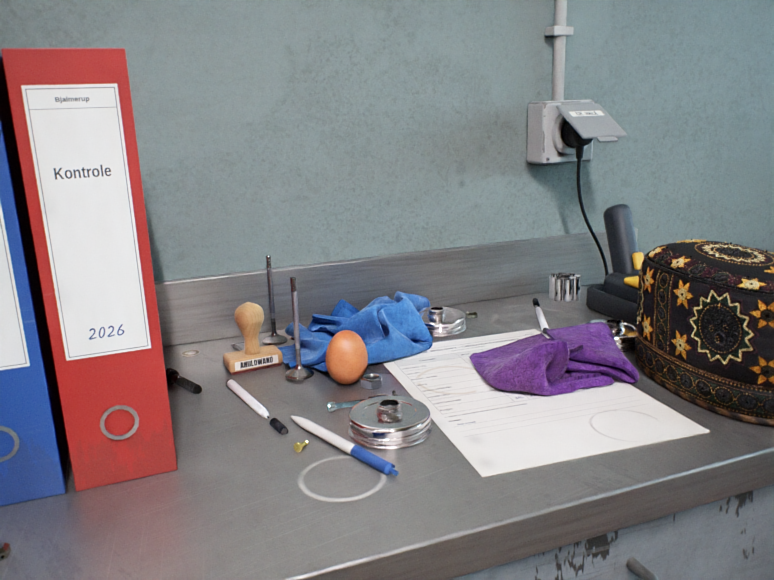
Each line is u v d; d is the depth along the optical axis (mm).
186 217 833
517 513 481
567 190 1022
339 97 866
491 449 569
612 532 549
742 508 600
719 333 605
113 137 479
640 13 995
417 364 758
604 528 509
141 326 516
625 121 1030
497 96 944
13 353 488
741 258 640
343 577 436
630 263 902
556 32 928
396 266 929
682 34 1029
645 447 565
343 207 902
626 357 761
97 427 522
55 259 483
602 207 1052
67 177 474
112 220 491
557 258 1021
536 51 949
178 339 846
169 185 818
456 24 899
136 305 511
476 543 468
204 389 712
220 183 838
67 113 464
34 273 519
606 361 674
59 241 481
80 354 504
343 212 904
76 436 517
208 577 426
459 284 971
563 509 490
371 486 521
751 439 573
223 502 507
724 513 593
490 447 572
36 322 494
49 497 521
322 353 749
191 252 845
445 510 488
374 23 860
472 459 554
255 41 814
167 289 827
